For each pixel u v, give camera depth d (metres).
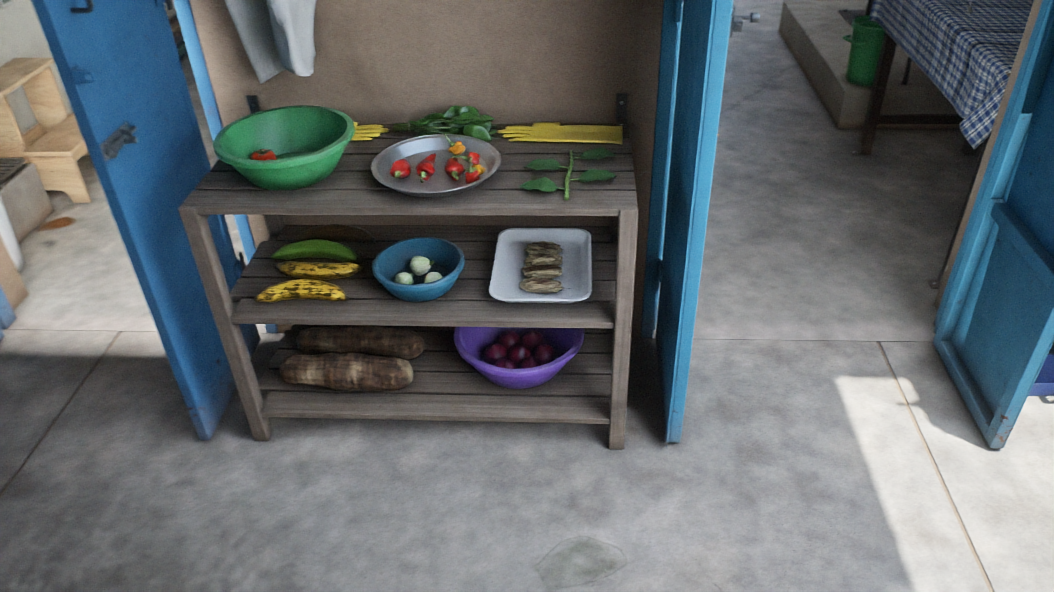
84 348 2.563
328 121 1.950
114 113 1.731
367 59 2.039
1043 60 1.888
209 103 2.132
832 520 1.944
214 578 1.858
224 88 2.106
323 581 1.845
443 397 2.175
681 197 1.900
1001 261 2.113
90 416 2.308
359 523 1.976
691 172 1.733
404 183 1.831
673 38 1.965
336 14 1.974
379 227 2.286
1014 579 1.796
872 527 1.924
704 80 1.530
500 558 1.884
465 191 1.798
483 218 2.301
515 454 2.148
